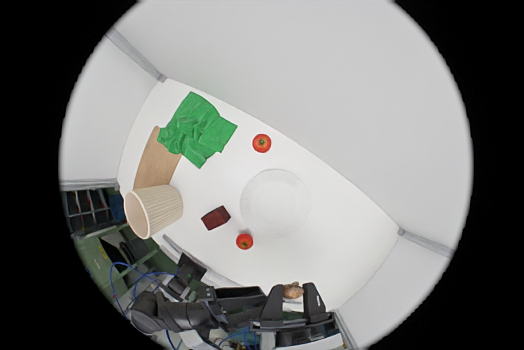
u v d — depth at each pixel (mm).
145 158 379
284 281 364
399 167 130
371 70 61
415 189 119
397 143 103
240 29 86
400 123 78
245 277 364
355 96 103
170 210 298
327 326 496
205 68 212
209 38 111
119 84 185
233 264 367
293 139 372
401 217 265
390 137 107
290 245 371
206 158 364
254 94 241
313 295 124
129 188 375
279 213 374
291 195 376
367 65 60
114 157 330
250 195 372
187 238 370
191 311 67
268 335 142
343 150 235
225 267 366
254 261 368
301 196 371
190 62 202
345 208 376
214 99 389
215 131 375
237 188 378
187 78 316
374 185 261
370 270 360
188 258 341
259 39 96
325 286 360
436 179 57
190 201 376
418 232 201
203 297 81
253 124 385
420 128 55
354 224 373
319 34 60
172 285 198
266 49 109
